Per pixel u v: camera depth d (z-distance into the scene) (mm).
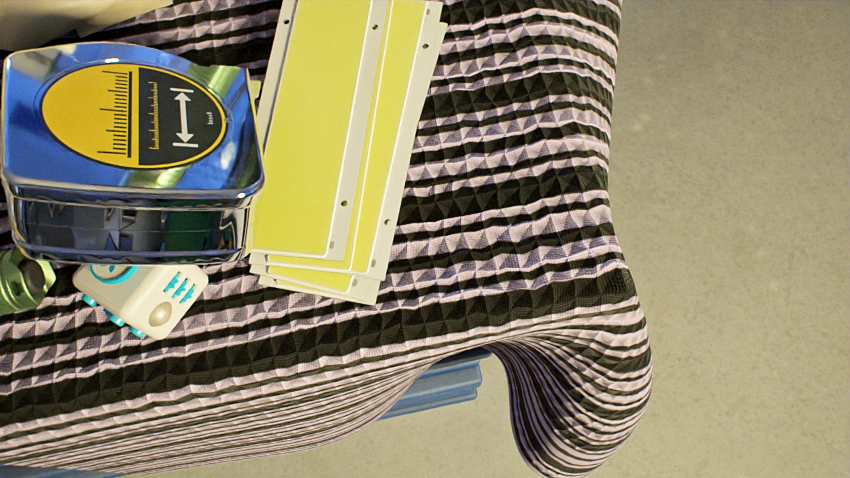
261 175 258
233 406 313
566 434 441
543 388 430
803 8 1206
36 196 227
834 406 981
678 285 1044
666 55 1180
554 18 351
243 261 308
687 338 1017
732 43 1185
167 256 258
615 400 381
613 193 1097
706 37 1190
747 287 1041
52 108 250
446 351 310
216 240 261
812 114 1136
